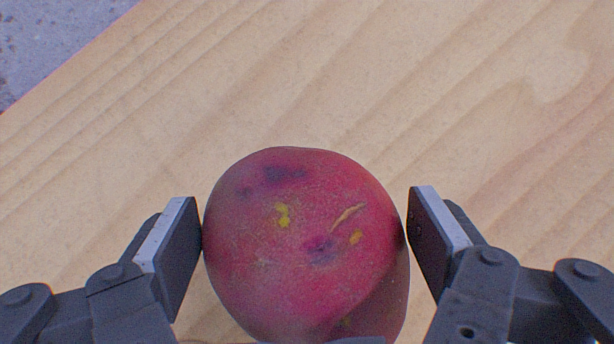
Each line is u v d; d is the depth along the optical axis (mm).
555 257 225
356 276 116
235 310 120
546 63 243
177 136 248
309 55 252
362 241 117
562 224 228
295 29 255
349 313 117
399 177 237
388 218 128
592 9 247
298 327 115
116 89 255
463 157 237
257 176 126
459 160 236
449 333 66
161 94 253
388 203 132
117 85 255
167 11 262
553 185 231
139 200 242
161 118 250
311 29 255
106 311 80
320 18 255
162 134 248
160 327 69
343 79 248
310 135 243
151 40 259
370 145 241
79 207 244
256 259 111
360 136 242
